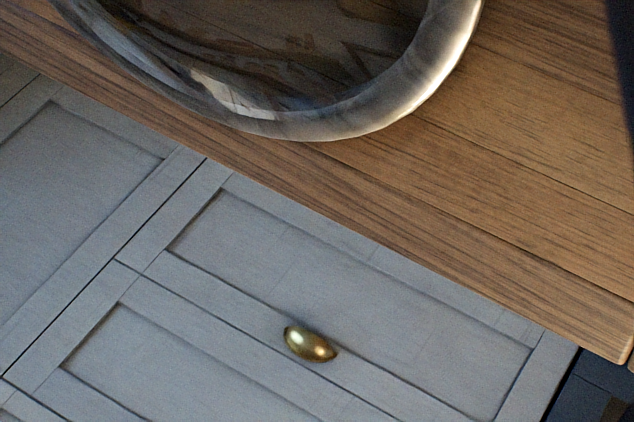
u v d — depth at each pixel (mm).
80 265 1797
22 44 477
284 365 1681
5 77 2089
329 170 410
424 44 316
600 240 350
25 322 1720
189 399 1645
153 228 1853
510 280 394
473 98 337
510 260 385
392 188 396
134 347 1704
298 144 410
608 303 371
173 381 1665
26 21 461
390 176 391
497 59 319
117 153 1976
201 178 1931
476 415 1640
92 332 1720
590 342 393
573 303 382
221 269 1809
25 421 1605
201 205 1890
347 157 397
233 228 1868
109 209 1888
